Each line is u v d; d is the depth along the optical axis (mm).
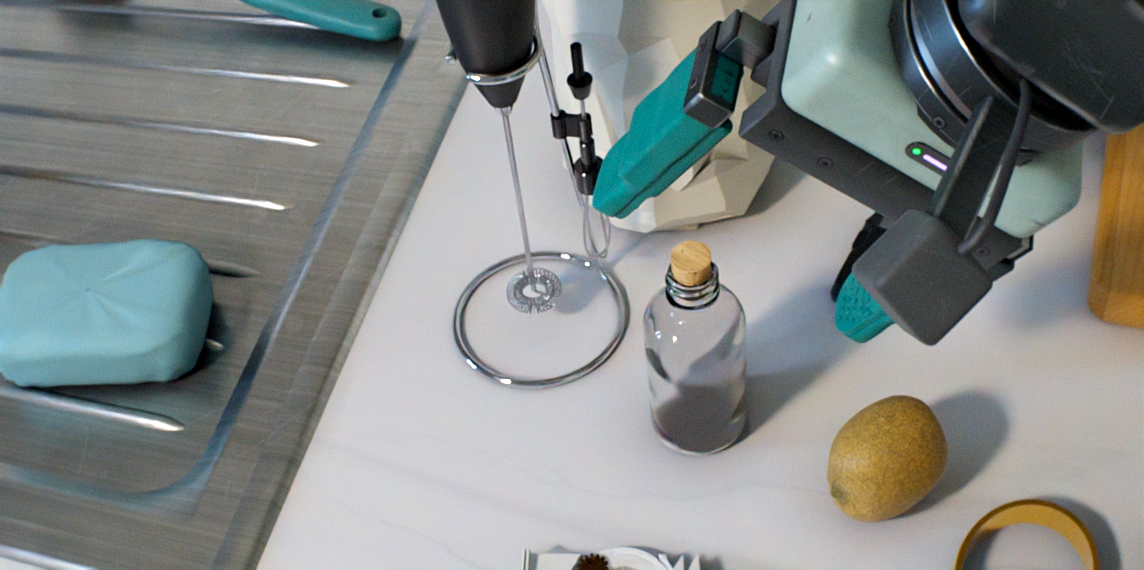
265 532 602
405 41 809
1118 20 364
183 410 656
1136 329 628
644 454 613
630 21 587
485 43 528
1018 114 372
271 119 778
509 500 605
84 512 616
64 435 653
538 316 667
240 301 696
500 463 617
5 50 843
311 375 652
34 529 611
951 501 582
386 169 735
